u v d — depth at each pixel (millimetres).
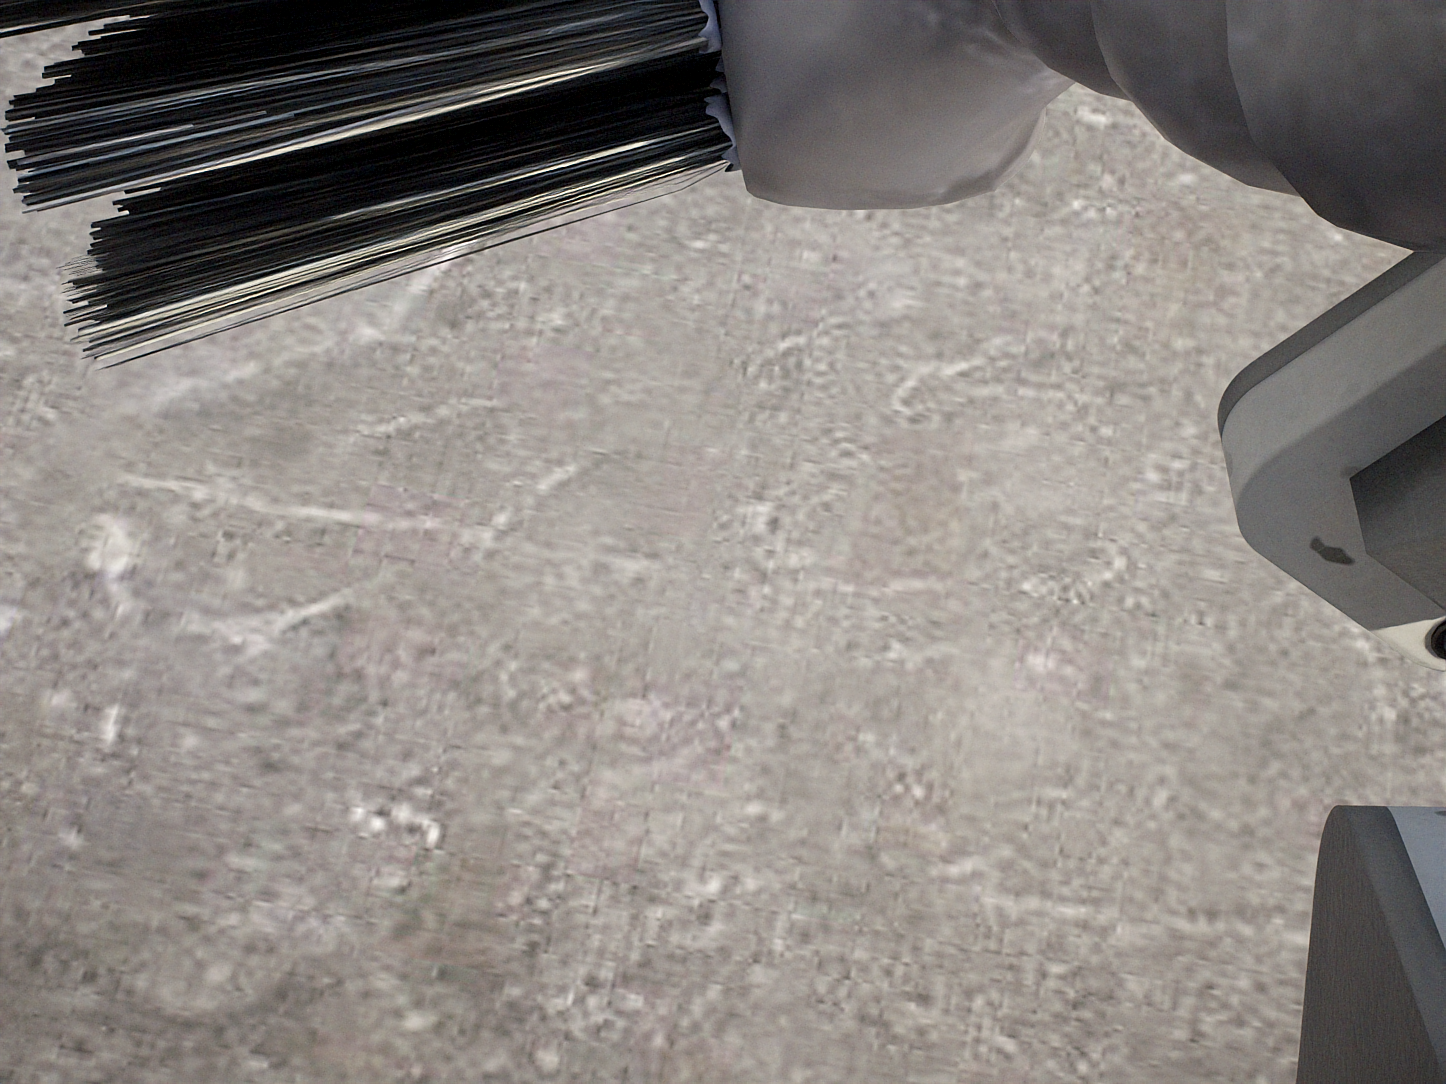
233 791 509
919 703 526
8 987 488
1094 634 536
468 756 515
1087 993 498
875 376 563
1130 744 524
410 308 565
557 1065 486
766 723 522
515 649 527
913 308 572
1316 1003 155
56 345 556
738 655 529
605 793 513
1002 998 497
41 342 556
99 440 546
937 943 502
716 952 499
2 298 561
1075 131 598
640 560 539
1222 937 505
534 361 561
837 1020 493
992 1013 496
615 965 496
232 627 526
